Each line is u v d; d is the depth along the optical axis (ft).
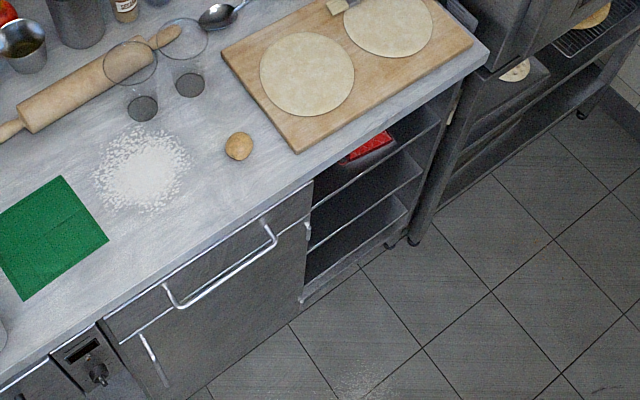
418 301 6.512
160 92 3.967
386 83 3.986
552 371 6.214
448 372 6.173
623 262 6.803
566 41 6.117
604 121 7.701
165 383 4.403
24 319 3.243
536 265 6.747
